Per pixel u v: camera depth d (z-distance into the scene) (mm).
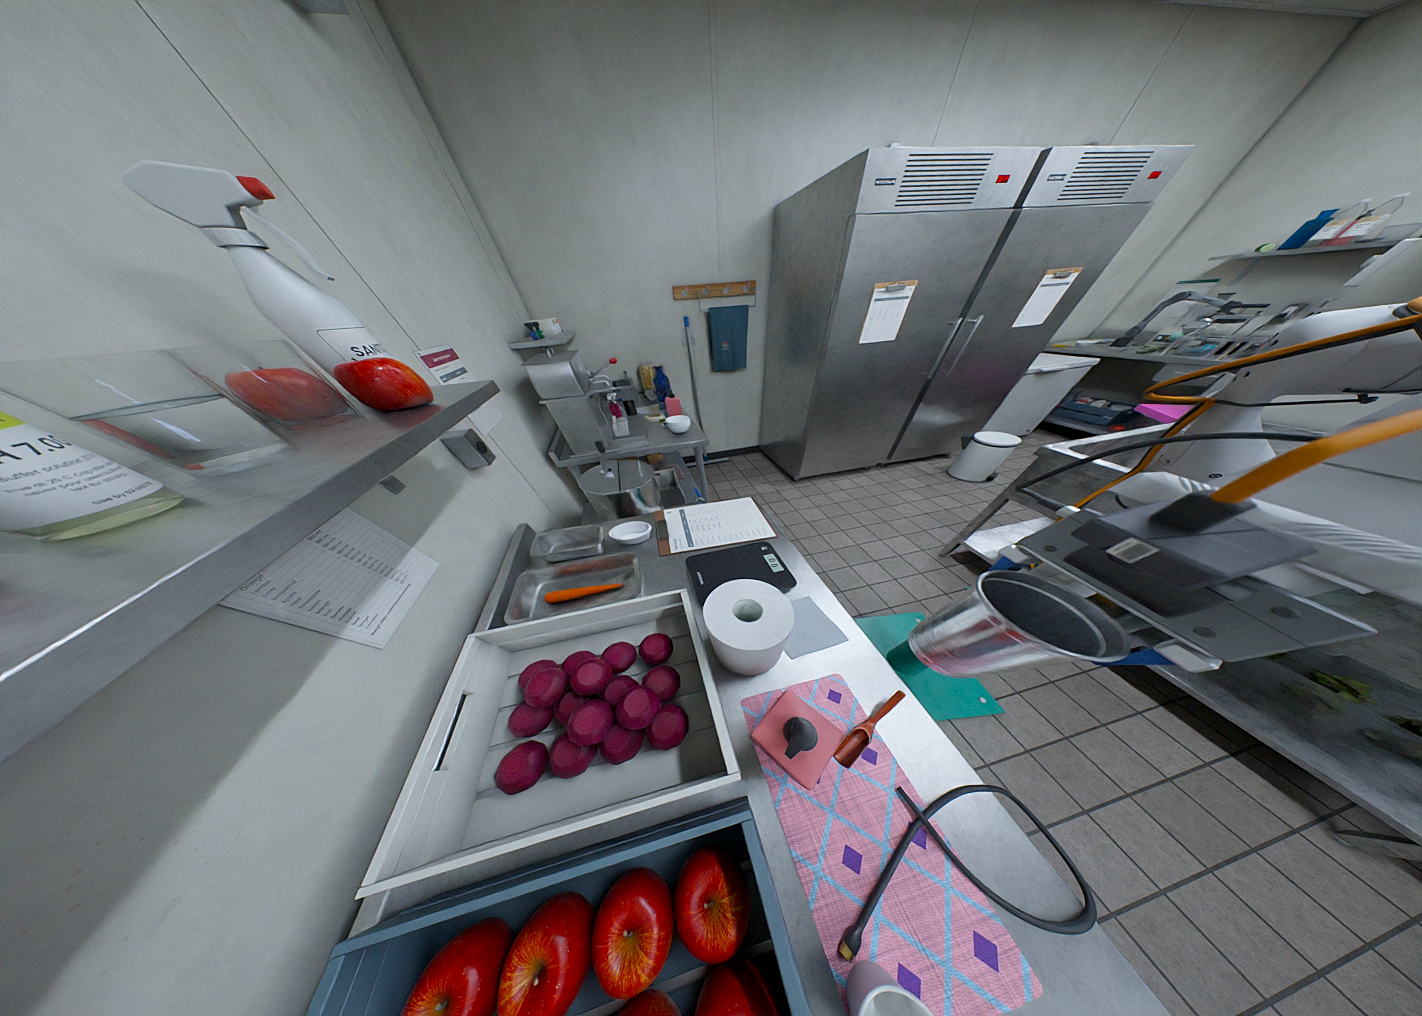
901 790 359
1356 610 652
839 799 363
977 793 360
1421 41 1480
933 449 2408
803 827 346
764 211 1616
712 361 2174
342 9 643
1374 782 736
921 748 399
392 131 851
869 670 485
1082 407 2621
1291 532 116
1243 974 633
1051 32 1369
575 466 1339
